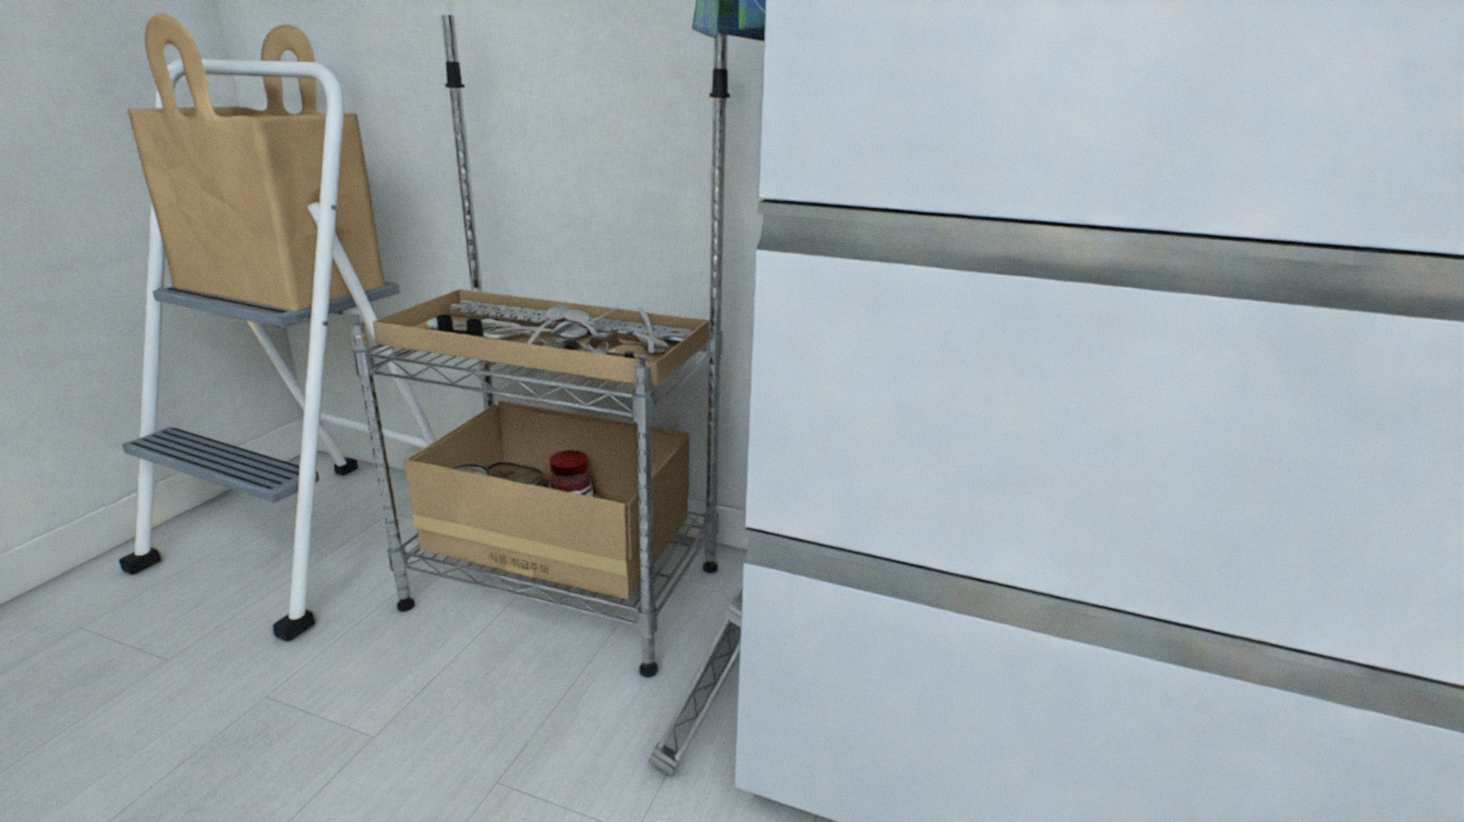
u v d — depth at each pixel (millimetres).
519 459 1371
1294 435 509
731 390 1311
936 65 504
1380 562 519
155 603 1230
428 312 1190
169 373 1417
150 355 1262
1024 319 543
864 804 766
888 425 608
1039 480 581
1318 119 445
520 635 1184
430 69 1288
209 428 1508
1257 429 516
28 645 1135
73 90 1204
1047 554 601
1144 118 474
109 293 1299
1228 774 615
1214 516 546
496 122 1281
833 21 515
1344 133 443
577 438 1312
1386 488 502
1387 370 478
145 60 1294
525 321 1173
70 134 1210
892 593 668
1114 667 616
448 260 1420
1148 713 620
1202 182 476
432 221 1401
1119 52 466
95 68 1227
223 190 1107
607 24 1156
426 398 1567
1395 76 426
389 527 1170
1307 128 448
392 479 1621
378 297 1258
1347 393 490
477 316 1198
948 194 530
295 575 1157
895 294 568
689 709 1055
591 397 1420
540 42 1203
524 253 1356
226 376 1524
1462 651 522
